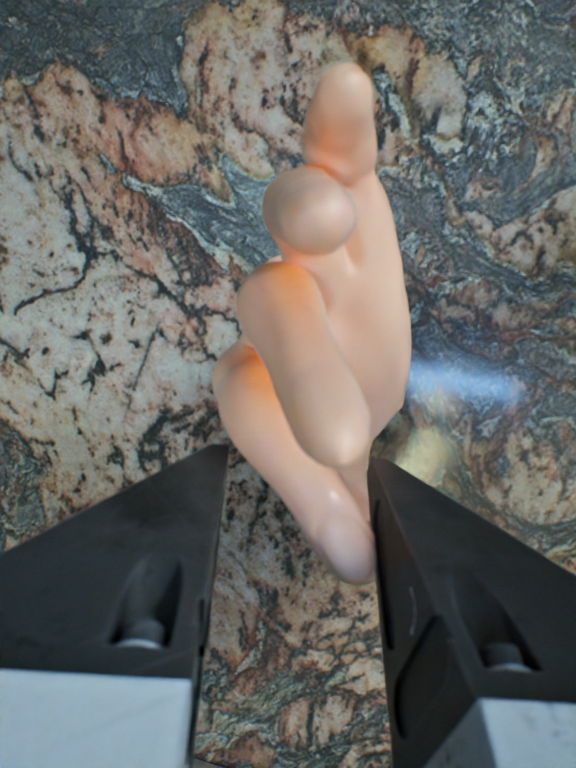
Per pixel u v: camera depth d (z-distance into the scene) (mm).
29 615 67
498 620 78
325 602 335
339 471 152
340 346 137
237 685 347
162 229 333
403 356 144
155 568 79
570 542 313
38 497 357
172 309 336
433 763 71
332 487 100
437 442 319
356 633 334
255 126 321
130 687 57
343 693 338
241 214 326
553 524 313
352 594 333
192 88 325
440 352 315
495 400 313
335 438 65
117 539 83
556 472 311
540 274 305
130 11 327
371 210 121
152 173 332
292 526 335
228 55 320
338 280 127
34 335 350
